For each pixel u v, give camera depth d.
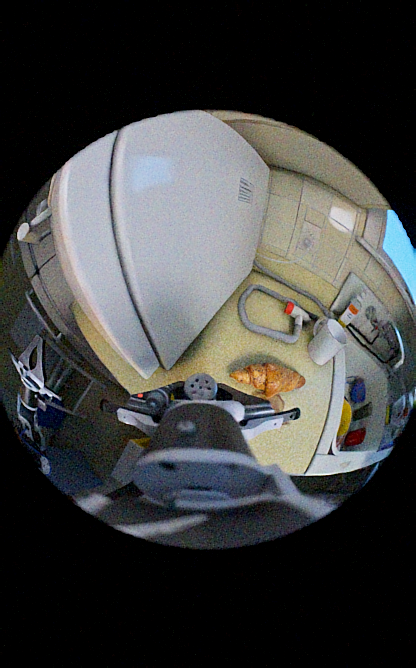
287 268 0.457
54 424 0.470
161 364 0.239
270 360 0.294
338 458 0.104
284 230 0.372
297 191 0.222
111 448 0.656
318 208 0.224
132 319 0.127
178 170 0.061
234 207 0.173
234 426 0.061
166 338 0.198
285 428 0.199
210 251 0.190
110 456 0.597
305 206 0.252
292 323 0.369
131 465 0.360
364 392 0.311
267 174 0.184
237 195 0.157
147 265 0.110
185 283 0.178
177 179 0.069
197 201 0.108
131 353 0.145
